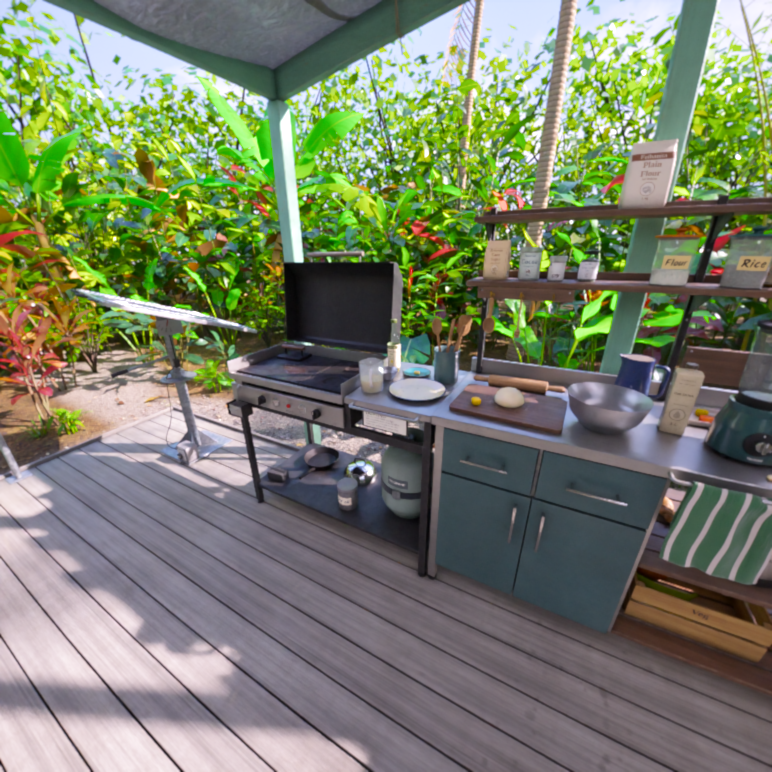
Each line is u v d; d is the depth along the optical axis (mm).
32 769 1009
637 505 1029
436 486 1410
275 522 1988
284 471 2112
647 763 1004
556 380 1541
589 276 1231
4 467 2858
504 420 1200
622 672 1236
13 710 1149
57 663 1293
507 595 1537
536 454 1132
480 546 1385
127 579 1643
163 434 2983
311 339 2168
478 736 1082
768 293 967
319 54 1614
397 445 1429
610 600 1183
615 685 1199
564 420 1211
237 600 1539
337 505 1899
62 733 1093
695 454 995
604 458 1022
